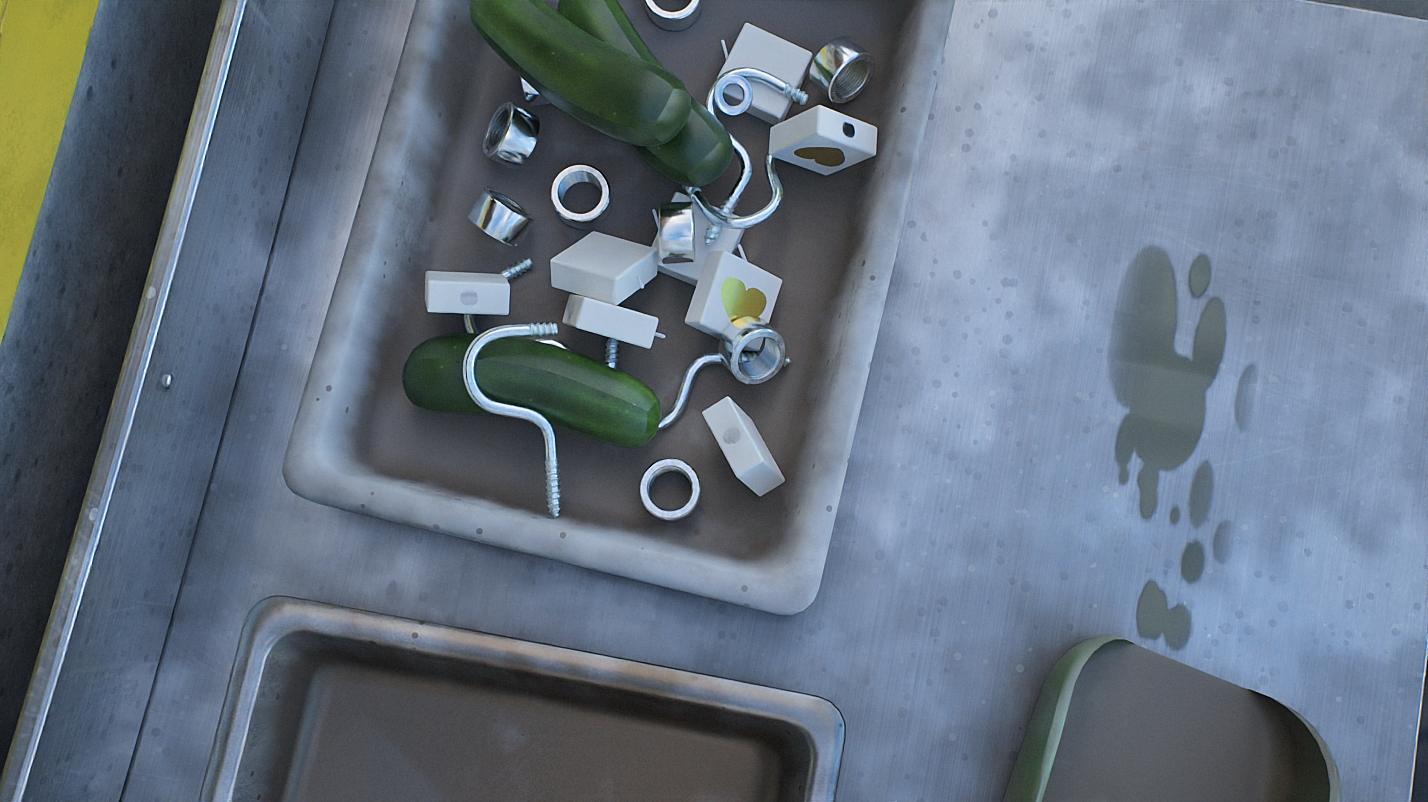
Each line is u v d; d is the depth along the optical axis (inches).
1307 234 37.64
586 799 35.48
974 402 37.06
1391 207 37.72
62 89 32.32
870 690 35.95
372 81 38.63
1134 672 35.71
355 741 35.77
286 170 37.79
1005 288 37.52
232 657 36.29
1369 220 37.68
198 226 33.37
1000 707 35.85
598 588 36.43
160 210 38.40
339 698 35.94
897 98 35.85
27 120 31.25
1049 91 38.35
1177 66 38.41
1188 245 37.64
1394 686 35.82
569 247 35.93
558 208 36.46
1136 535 36.47
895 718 35.84
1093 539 36.47
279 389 37.35
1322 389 37.00
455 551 36.63
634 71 33.89
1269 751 35.35
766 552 35.50
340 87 38.62
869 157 36.01
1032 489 36.69
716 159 35.24
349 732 35.81
